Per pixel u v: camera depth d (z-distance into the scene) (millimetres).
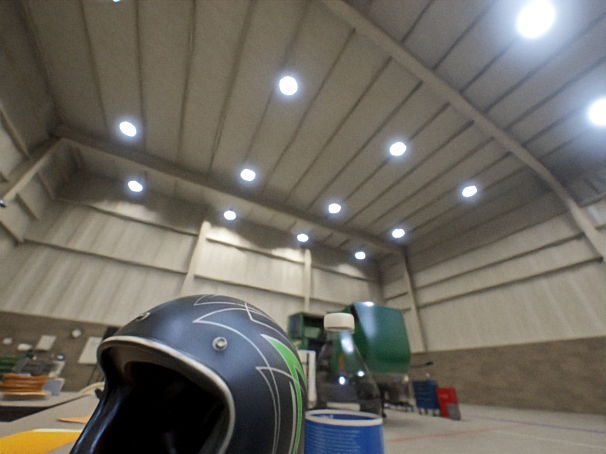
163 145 10903
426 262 15996
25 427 643
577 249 9584
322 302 15724
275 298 14266
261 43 7394
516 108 8790
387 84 8293
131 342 212
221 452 181
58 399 1199
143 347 206
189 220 13938
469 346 12185
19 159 8502
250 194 13285
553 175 11019
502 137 8888
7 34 6670
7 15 6532
